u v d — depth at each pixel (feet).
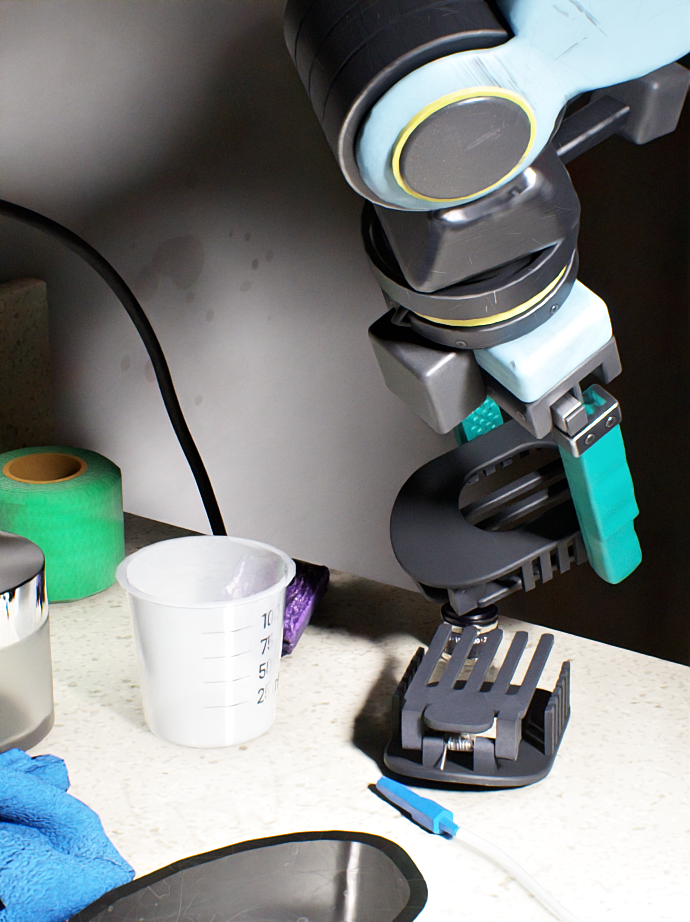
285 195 4.302
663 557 5.769
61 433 3.948
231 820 2.919
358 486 4.671
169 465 4.191
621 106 2.811
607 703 3.184
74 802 2.839
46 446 3.572
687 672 3.263
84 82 3.826
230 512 4.358
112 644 3.354
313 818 2.922
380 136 2.430
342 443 4.598
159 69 3.964
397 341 2.804
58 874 2.660
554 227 2.621
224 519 4.348
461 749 2.971
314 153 4.346
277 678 3.111
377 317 4.609
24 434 3.760
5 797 2.784
